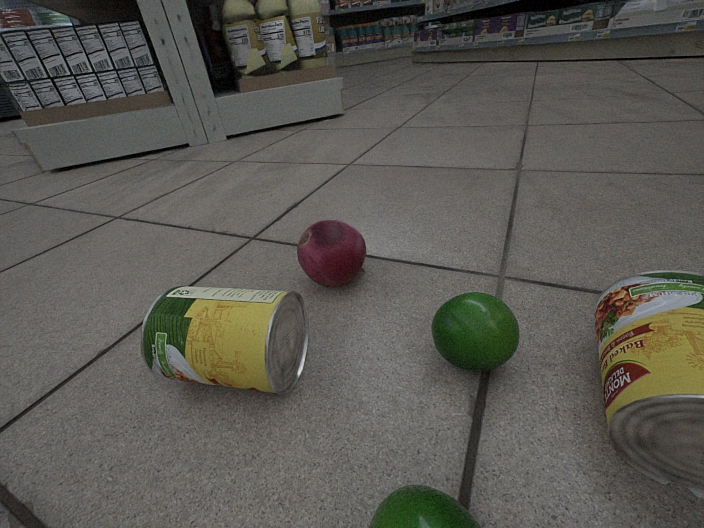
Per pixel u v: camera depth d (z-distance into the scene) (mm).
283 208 567
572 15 1754
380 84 1980
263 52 1073
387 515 140
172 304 248
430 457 207
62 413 269
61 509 209
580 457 198
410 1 4022
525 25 2094
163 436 241
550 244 384
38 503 214
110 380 292
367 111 1260
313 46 1095
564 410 222
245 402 257
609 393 187
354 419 235
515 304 311
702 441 162
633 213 420
